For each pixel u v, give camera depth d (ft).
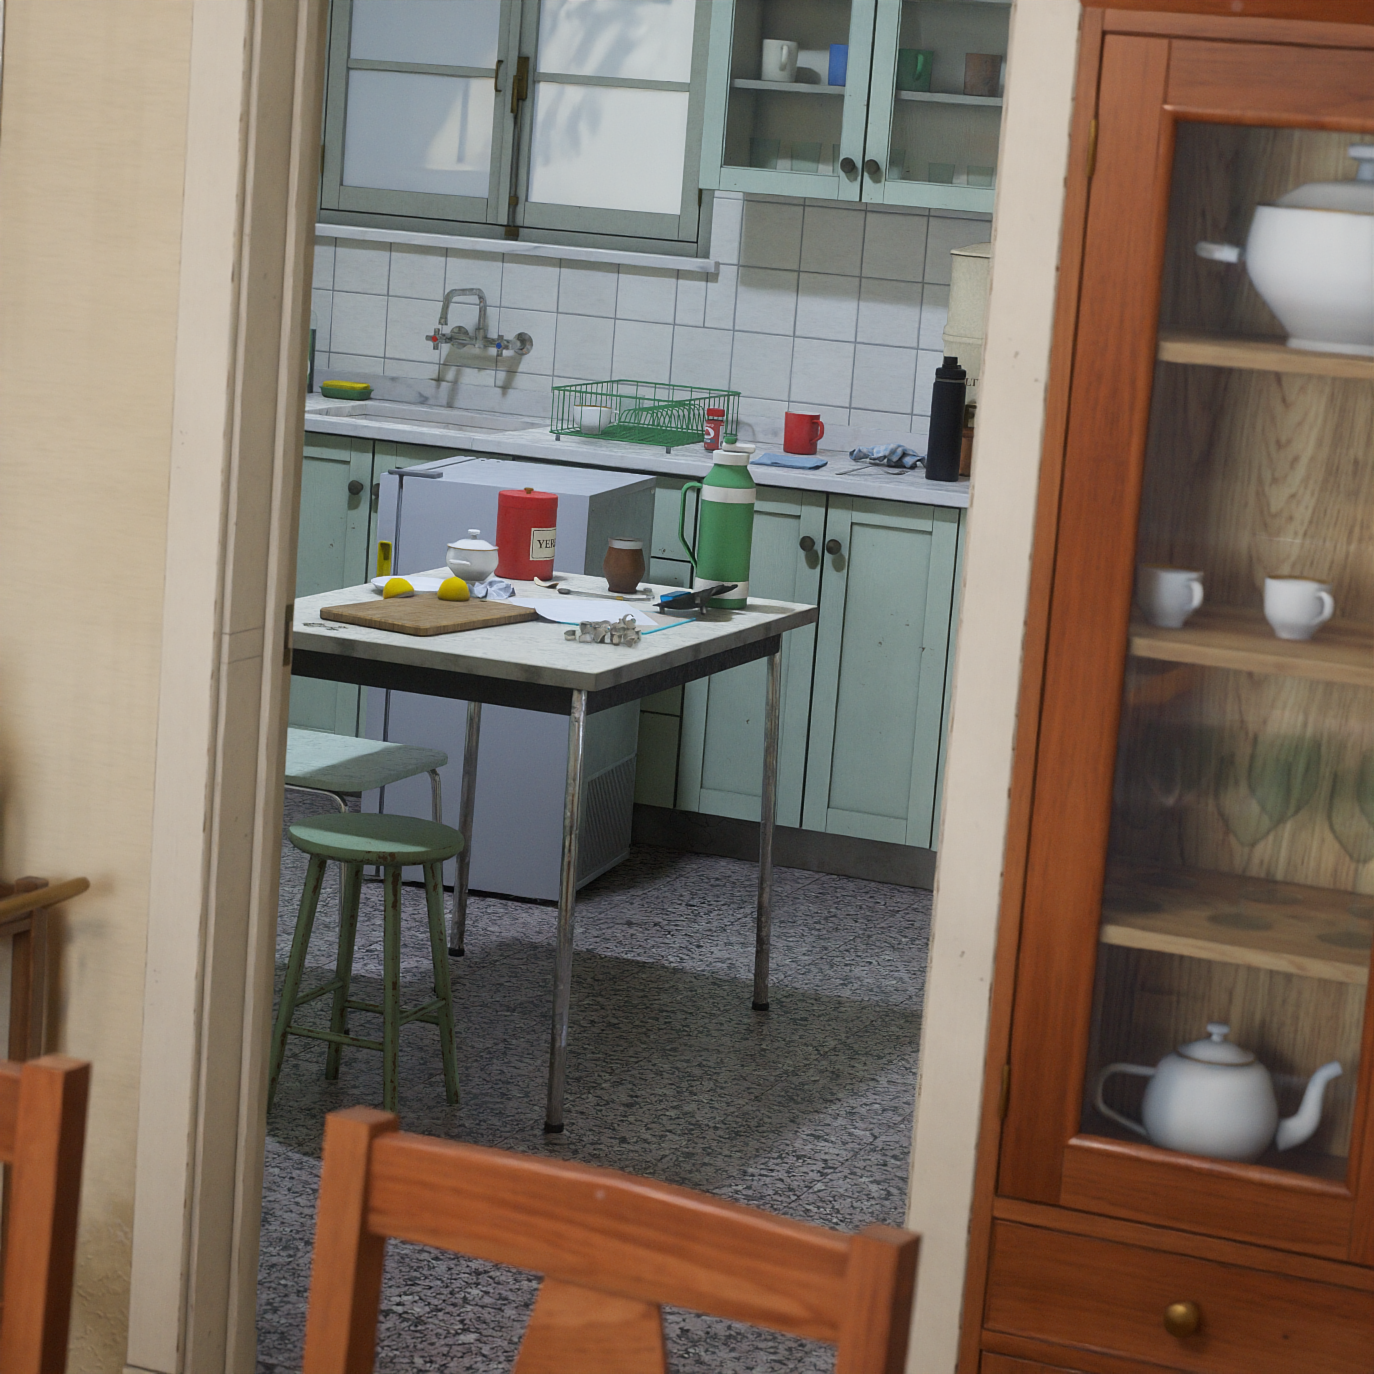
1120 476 9.988
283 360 12.638
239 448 12.463
